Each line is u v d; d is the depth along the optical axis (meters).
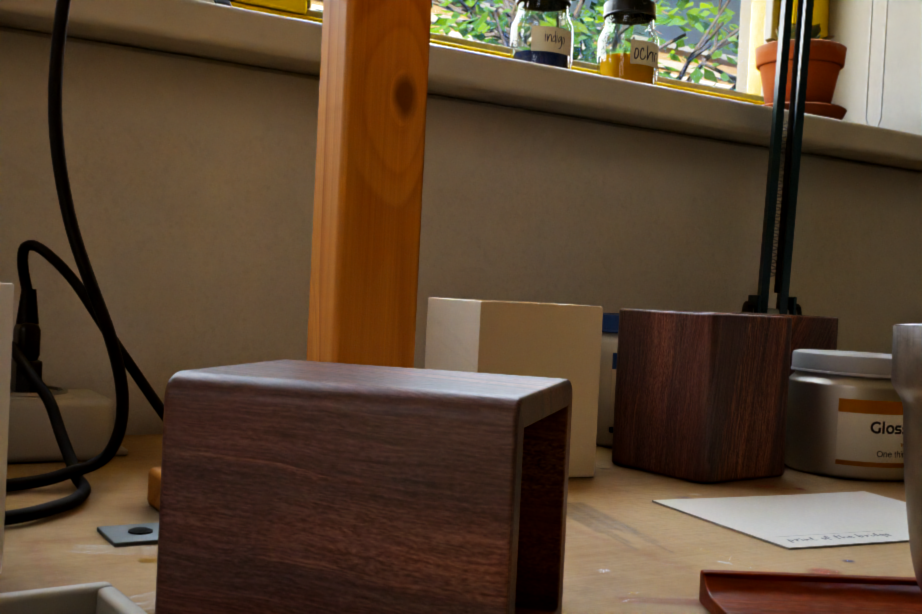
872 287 1.122
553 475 0.337
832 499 0.598
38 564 0.389
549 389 0.306
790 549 0.473
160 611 0.294
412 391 0.279
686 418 0.640
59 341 0.706
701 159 0.991
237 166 0.763
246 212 0.768
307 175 0.791
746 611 0.354
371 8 0.449
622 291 0.949
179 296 0.746
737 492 0.611
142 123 0.728
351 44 0.446
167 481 0.294
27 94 0.689
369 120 0.451
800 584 0.380
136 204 0.728
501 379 0.323
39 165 0.695
